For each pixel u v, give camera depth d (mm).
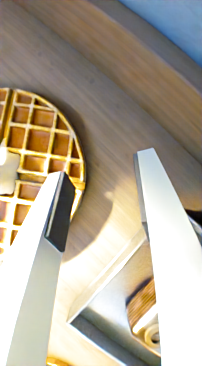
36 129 191
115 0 128
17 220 190
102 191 202
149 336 143
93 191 202
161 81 144
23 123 195
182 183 201
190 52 125
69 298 198
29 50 211
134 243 181
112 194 202
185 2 97
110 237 200
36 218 68
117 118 205
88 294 179
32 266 55
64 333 196
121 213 201
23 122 195
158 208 53
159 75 140
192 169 202
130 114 205
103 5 128
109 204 202
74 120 206
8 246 184
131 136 204
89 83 208
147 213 54
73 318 168
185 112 152
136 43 130
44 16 193
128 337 191
